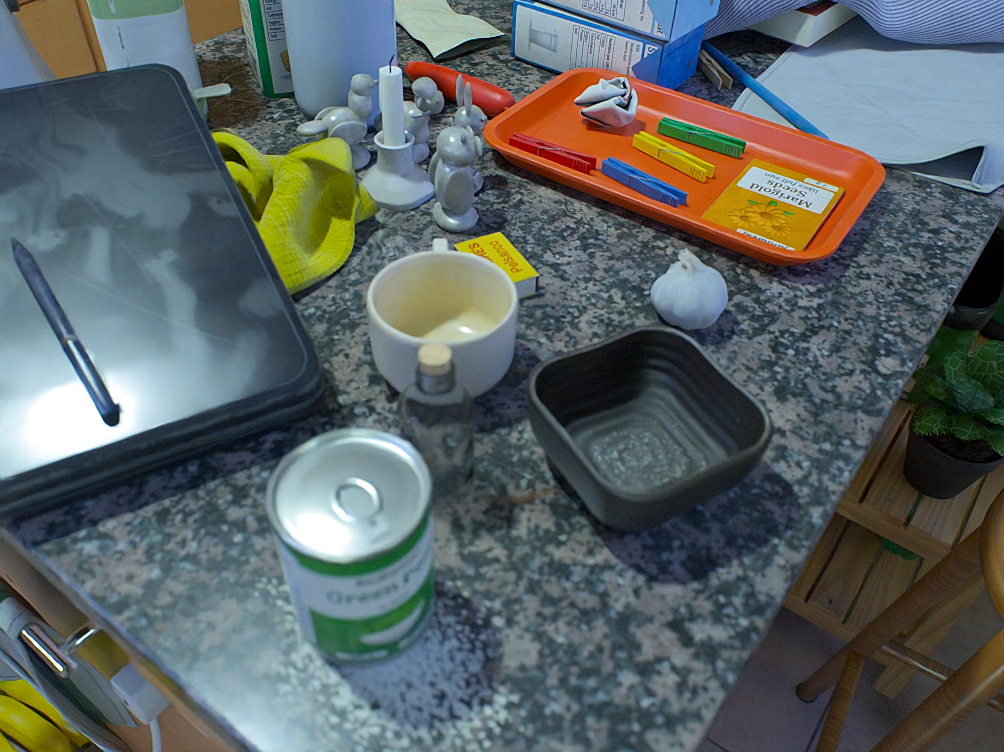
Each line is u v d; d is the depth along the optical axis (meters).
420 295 0.544
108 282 0.488
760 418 0.450
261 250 0.520
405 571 0.353
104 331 0.469
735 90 0.846
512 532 0.451
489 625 0.411
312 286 0.595
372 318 0.482
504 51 0.892
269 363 0.476
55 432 0.433
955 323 1.141
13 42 0.671
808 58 0.900
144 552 0.433
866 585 1.344
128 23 0.661
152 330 0.475
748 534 0.456
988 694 0.722
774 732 1.289
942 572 0.958
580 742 0.372
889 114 0.814
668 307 0.556
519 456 0.490
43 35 1.596
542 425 0.445
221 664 0.392
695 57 0.847
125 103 0.569
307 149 0.613
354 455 0.370
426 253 0.525
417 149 0.717
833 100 0.831
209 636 0.402
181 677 0.387
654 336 0.496
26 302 0.472
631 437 0.490
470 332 0.551
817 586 1.339
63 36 1.628
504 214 0.670
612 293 0.602
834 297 0.609
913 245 0.661
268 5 0.737
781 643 1.397
